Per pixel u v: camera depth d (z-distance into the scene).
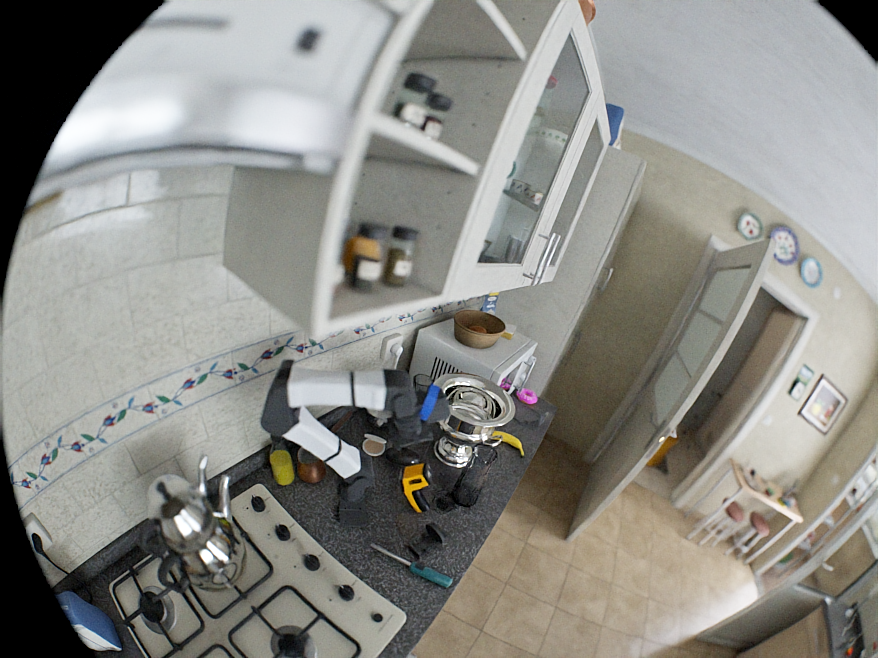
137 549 0.247
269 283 0.309
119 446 0.241
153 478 0.328
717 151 1.282
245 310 0.464
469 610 1.211
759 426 1.843
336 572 0.509
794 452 1.715
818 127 0.412
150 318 0.271
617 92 1.230
